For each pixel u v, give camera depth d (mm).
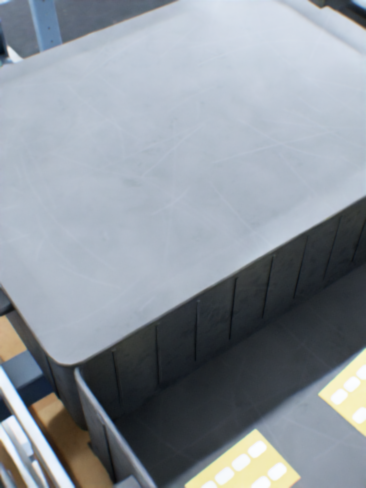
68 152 505
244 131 521
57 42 2380
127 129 522
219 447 462
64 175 489
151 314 409
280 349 512
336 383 493
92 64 576
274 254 452
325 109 538
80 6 3524
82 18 3435
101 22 3399
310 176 489
